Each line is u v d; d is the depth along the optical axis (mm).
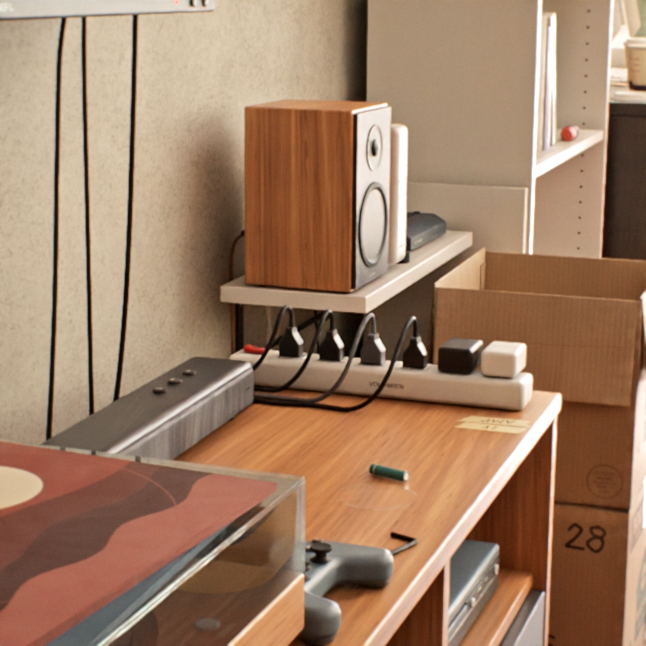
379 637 1199
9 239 1586
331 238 1992
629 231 3277
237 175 2151
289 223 2009
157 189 1910
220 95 2073
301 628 1134
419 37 2511
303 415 1778
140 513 998
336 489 1522
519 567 1926
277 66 2264
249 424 1741
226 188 2118
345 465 1597
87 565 909
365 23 2639
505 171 2509
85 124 1571
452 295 2183
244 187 2179
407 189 2549
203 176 2041
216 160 2077
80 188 1722
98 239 1772
